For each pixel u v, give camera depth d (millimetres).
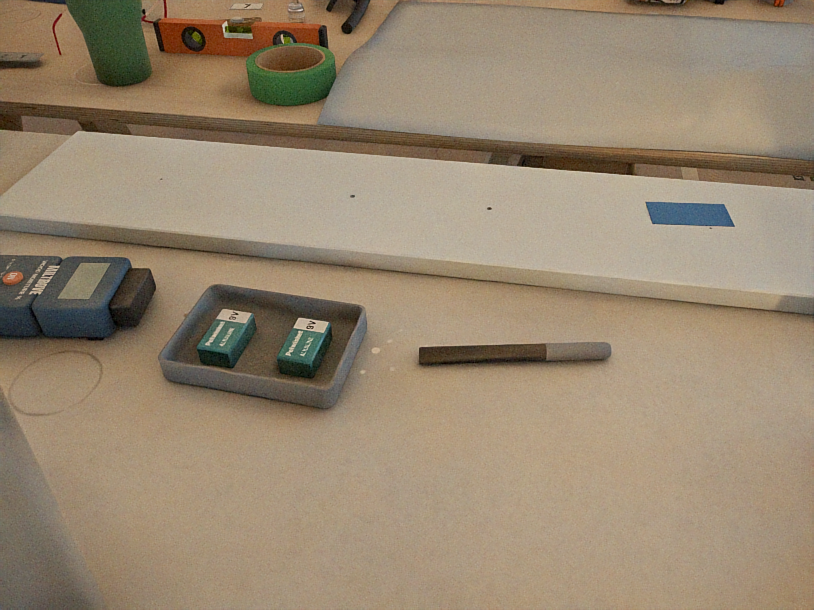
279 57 853
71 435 465
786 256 574
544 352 504
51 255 619
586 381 496
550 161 763
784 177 2173
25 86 856
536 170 685
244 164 701
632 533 405
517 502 421
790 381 494
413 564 392
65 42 969
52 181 680
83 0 779
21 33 998
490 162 1351
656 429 463
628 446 452
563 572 387
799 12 1025
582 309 555
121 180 680
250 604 375
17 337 538
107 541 405
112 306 521
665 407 477
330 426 468
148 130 2471
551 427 465
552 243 592
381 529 409
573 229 607
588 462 443
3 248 628
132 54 836
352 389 493
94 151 726
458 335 534
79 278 538
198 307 533
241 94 832
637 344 524
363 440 459
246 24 984
